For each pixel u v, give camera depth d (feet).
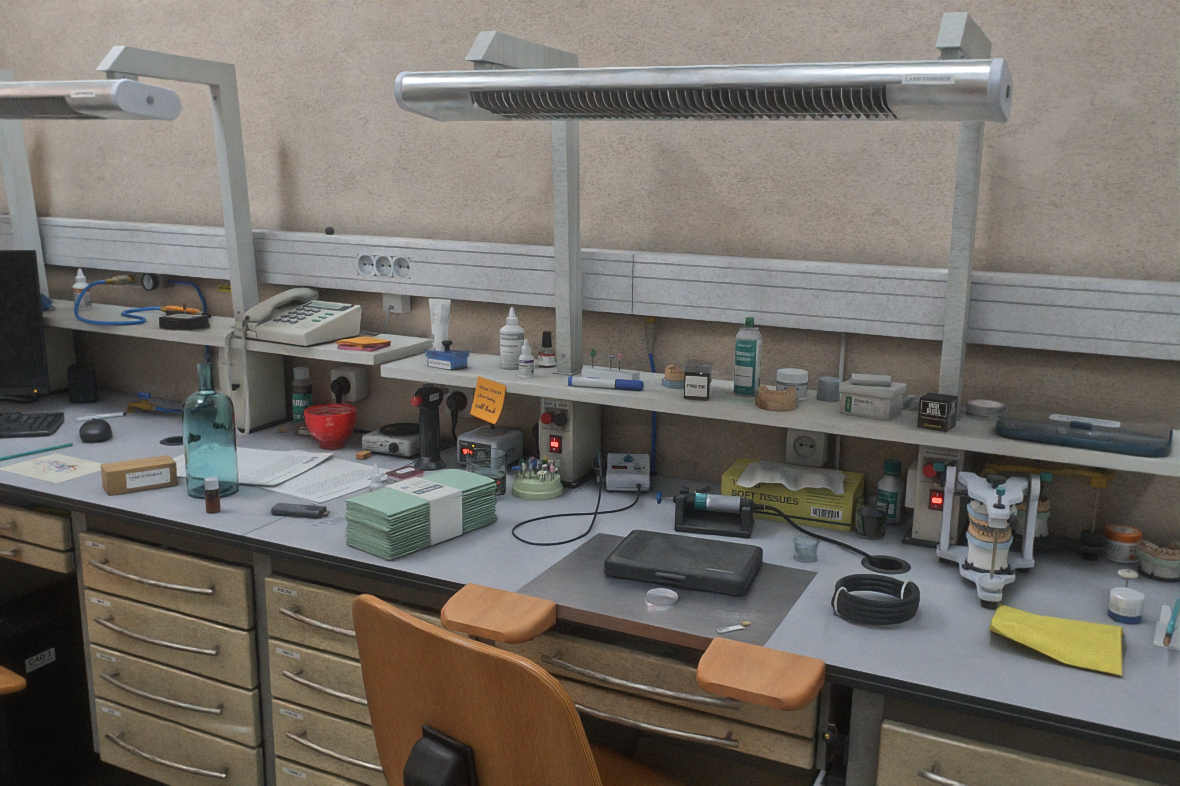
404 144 7.237
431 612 5.346
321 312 7.279
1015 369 5.790
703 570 5.037
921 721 4.357
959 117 4.547
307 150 7.607
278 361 7.906
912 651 4.455
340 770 5.782
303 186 7.684
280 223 7.843
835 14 5.847
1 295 7.859
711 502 5.817
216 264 7.934
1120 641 4.375
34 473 6.676
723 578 4.975
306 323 7.097
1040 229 5.602
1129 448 4.949
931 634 4.615
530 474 6.368
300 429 7.632
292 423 7.977
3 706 7.483
